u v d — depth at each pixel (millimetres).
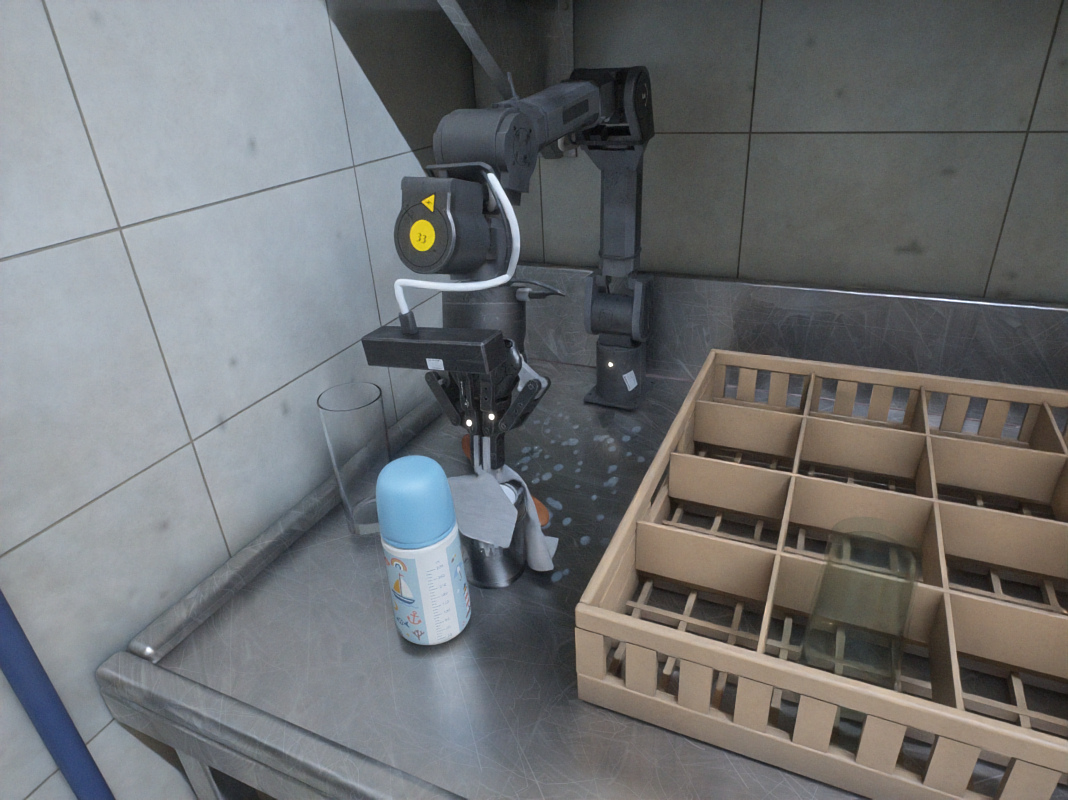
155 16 541
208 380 639
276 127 669
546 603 630
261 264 677
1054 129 741
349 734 518
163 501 614
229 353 657
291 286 718
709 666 461
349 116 761
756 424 768
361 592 656
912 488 752
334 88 733
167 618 607
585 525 729
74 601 551
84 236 516
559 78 924
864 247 871
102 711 589
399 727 522
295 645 600
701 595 620
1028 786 399
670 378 1033
